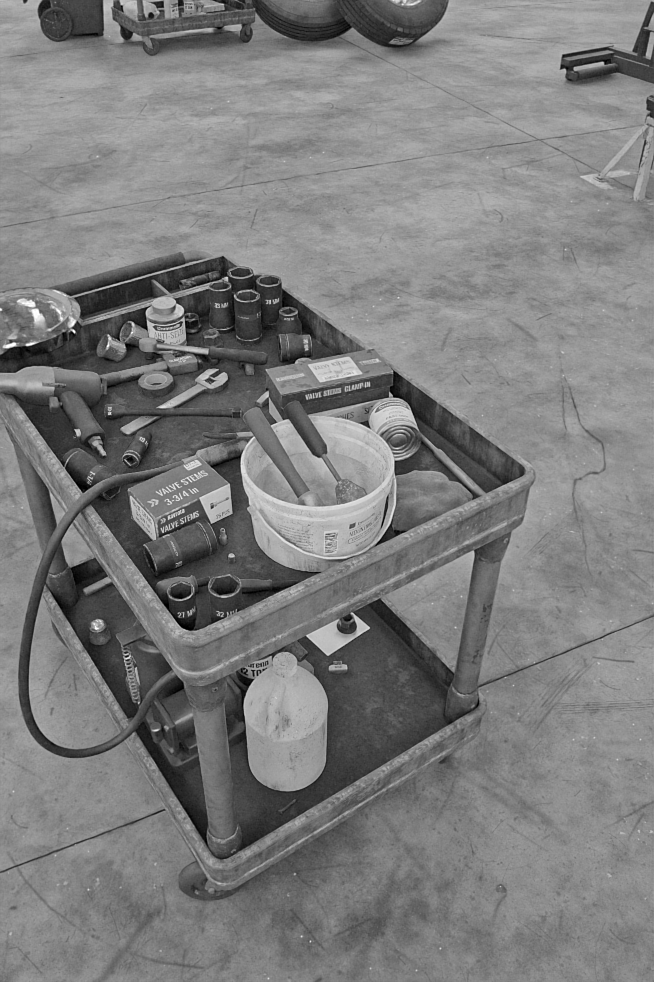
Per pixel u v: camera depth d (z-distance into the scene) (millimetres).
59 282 3740
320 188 4559
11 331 1674
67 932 1686
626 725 2065
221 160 4862
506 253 3994
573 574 2445
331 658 1972
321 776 1744
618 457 2851
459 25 7434
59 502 1494
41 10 7145
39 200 4423
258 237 4094
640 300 3671
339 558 1304
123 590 1315
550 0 8333
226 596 1177
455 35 7153
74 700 2106
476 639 1660
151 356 1779
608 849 1828
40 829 1850
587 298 3676
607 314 3574
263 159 4878
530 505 2666
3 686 2134
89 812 1883
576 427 2974
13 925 1693
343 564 1260
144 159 4871
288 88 5930
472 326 3483
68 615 2059
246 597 1298
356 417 1620
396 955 1661
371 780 1674
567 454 2860
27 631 1376
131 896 1744
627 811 1895
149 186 4567
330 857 1813
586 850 1826
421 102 5720
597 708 2102
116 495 1465
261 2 6709
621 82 6184
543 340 3408
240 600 1200
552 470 2796
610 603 2363
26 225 4189
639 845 1834
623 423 2995
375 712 1862
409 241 4077
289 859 1809
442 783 1947
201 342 1829
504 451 1465
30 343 1661
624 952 1664
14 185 4579
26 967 1633
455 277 3804
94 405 1640
